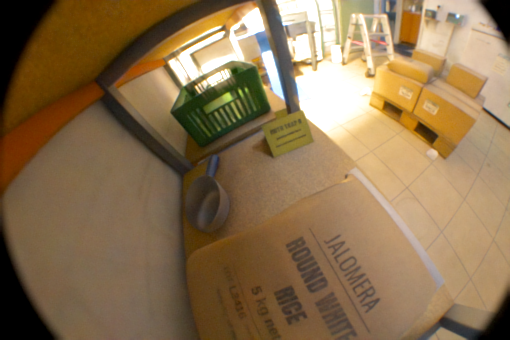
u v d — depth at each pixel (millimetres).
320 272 113
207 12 162
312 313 92
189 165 430
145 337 82
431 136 667
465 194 386
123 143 234
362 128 916
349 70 1528
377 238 113
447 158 540
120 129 233
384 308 71
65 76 57
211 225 234
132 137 269
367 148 813
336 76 1494
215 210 303
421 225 456
